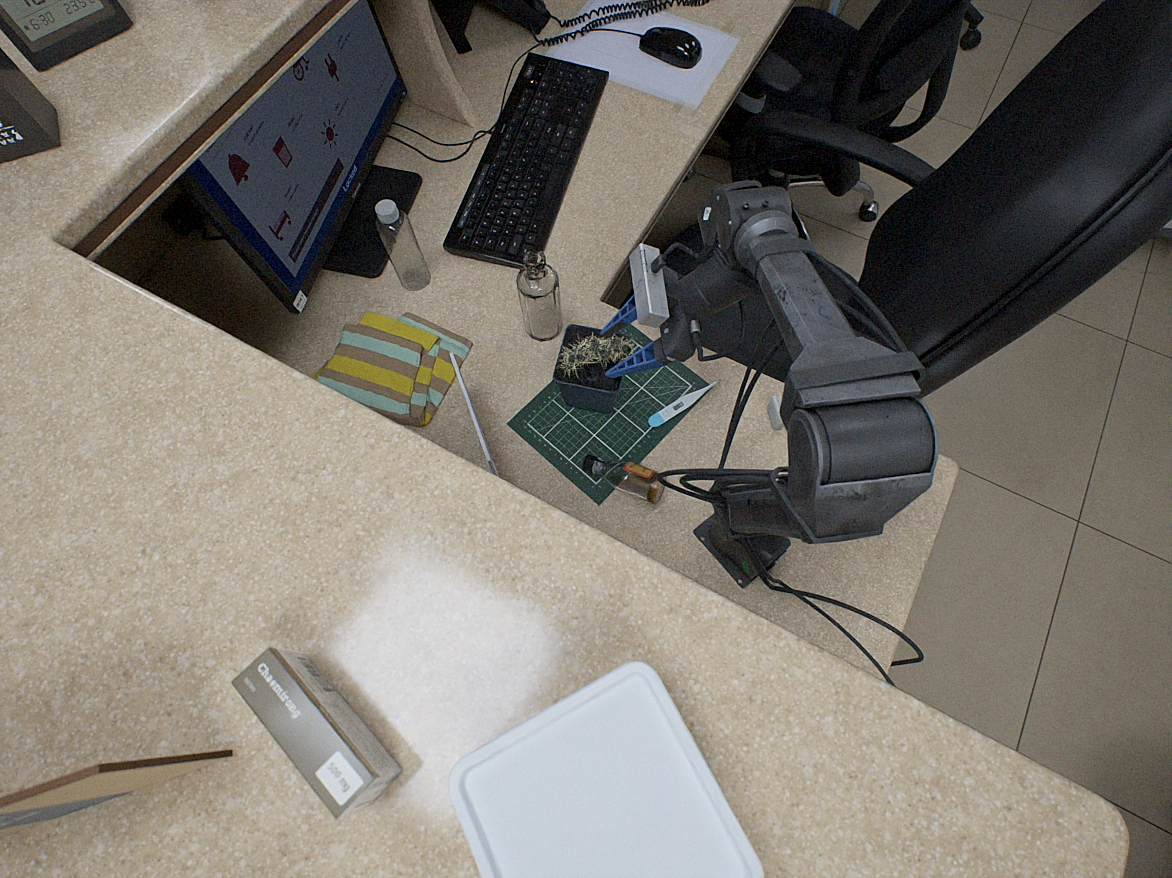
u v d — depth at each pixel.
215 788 0.379
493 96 1.155
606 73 1.152
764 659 0.401
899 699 0.391
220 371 0.488
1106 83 0.644
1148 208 0.571
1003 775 0.374
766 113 1.251
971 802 0.369
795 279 0.521
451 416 0.912
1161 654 1.503
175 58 0.623
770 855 0.361
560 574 0.424
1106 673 1.490
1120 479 1.669
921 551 0.826
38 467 0.460
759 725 0.387
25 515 0.447
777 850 0.362
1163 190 0.564
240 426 0.470
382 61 0.990
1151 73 0.586
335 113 0.905
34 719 0.396
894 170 1.158
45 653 0.411
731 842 0.307
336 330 0.971
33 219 0.549
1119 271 1.917
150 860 0.366
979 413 1.748
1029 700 1.472
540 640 0.408
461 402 0.920
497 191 1.042
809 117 1.217
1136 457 1.691
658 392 0.917
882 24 1.140
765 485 0.712
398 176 1.071
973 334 0.706
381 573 0.426
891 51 1.283
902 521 0.841
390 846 0.366
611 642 0.407
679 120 1.124
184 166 0.622
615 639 0.407
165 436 0.468
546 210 1.028
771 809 0.370
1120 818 0.366
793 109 1.528
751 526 0.650
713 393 0.918
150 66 0.619
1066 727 1.448
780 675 0.397
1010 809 0.367
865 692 0.393
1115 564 1.585
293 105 0.823
